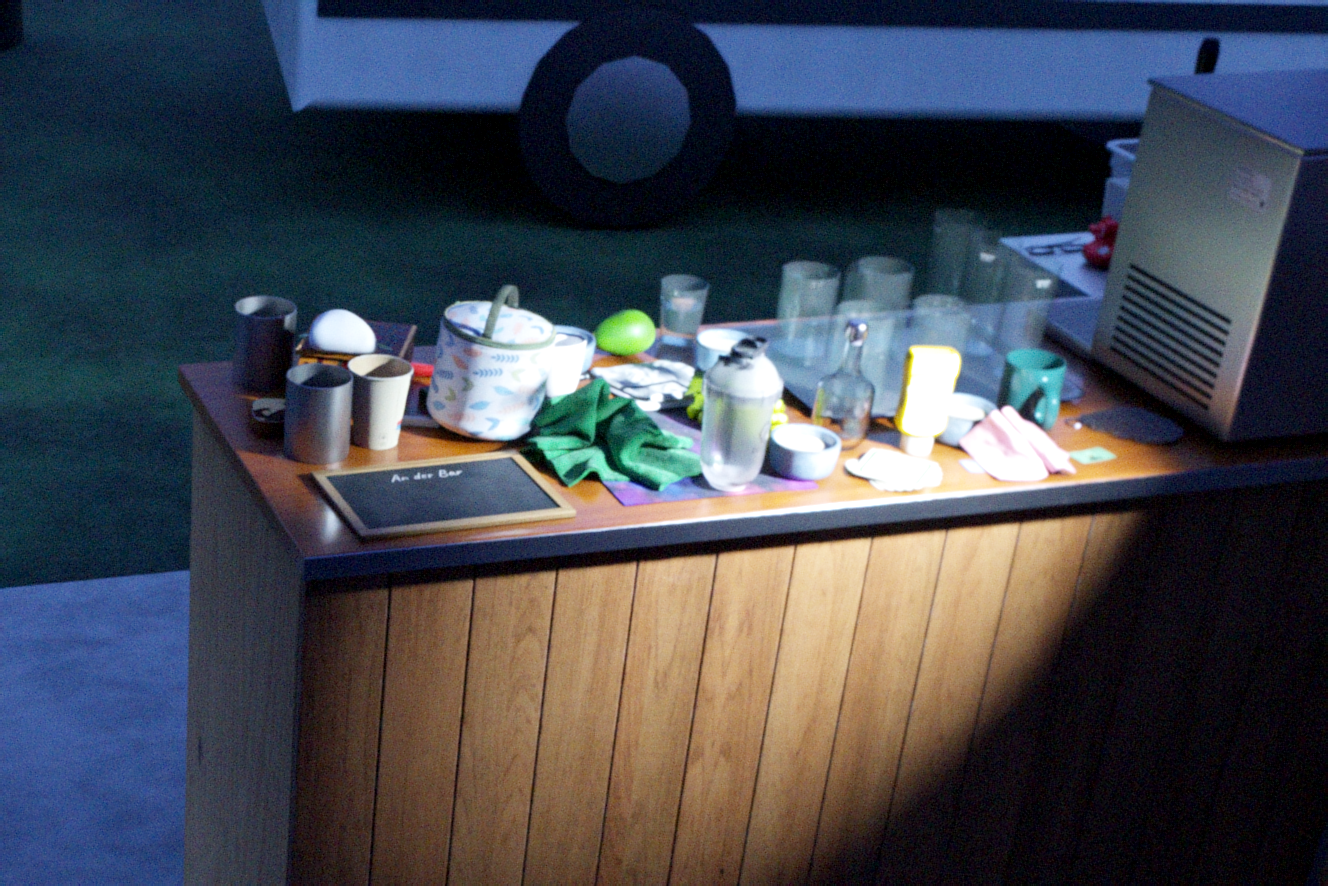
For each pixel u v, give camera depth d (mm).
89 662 4537
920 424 3159
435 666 3050
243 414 3231
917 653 3268
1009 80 6846
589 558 3031
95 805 4088
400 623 3000
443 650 3041
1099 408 3353
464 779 3158
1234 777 3571
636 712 3183
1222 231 3167
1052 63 6828
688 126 6824
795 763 3309
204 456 3372
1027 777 3450
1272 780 3598
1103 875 3601
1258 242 3100
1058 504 3135
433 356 3446
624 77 6737
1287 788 3616
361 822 3148
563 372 3251
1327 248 3089
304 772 3079
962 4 6709
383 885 3213
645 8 6650
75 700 4407
